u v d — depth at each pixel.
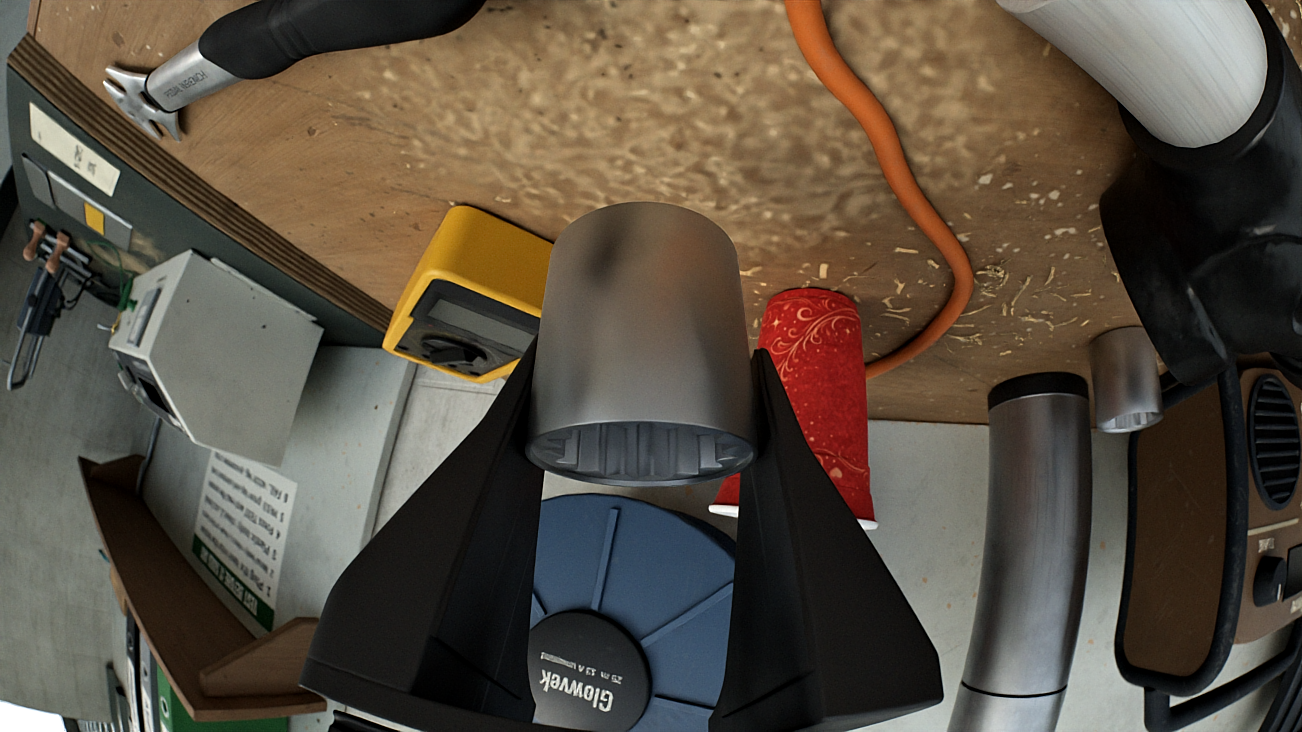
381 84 0.141
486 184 0.195
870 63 0.105
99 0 0.068
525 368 0.100
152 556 0.612
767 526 0.086
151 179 0.281
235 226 0.381
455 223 0.205
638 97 0.138
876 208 0.161
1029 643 0.186
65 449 0.848
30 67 0.110
